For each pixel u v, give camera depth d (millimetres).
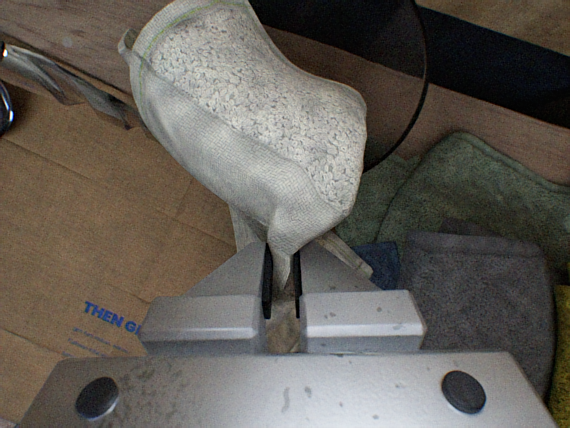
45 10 239
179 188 247
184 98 87
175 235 250
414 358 54
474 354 54
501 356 53
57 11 239
